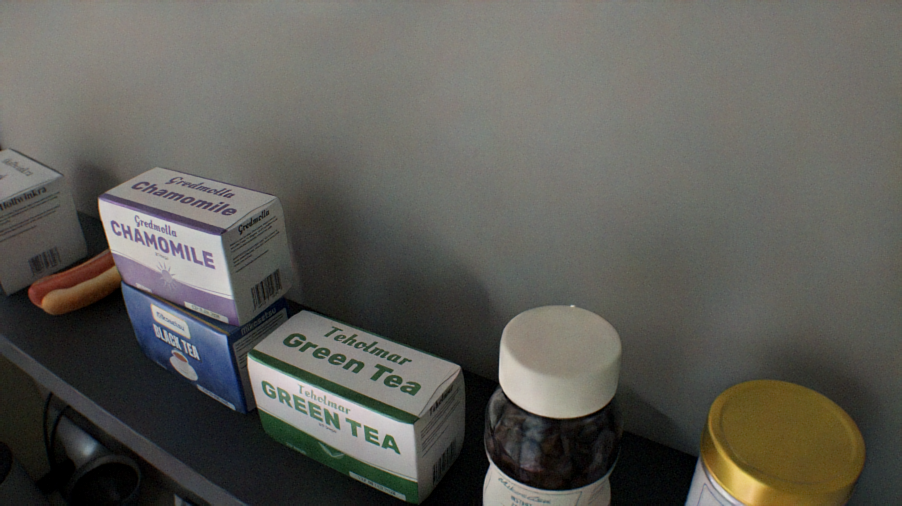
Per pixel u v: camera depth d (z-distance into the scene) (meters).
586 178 0.432
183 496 1.030
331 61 0.499
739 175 0.378
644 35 0.371
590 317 0.375
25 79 0.766
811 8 0.318
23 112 0.804
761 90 0.351
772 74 0.344
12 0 0.707
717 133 0.374
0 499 0.803
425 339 0.581
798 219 0.370
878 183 0.338
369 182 0.534
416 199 0.516
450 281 0.535
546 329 0.366
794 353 0.407
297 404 0.459
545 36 0.403
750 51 0.345
